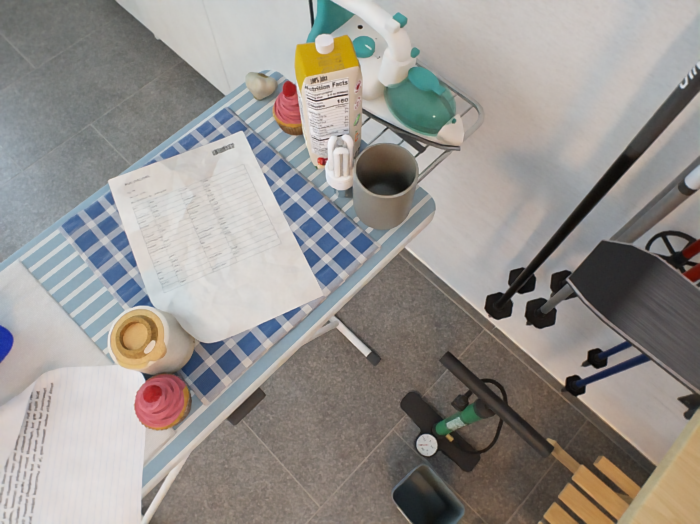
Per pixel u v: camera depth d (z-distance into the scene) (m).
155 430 0.612
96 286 0.685
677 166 0.683
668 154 0.681
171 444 0.607
